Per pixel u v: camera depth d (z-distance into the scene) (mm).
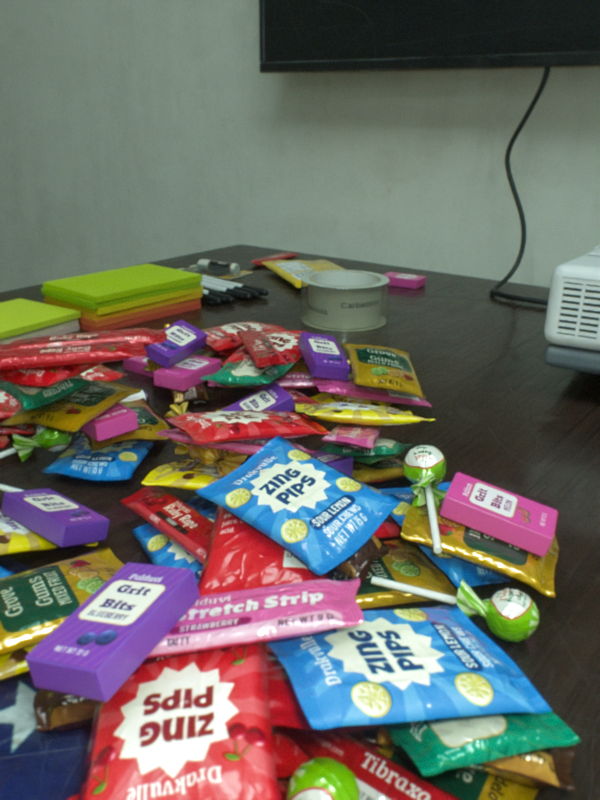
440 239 1180
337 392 606
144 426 538
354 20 1080
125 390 540
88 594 353
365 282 909
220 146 1388
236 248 1328
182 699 249
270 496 380
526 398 660
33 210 1770
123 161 1548
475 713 248
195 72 1374
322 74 1223
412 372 623
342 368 615
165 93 1431
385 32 1058
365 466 478
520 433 590
